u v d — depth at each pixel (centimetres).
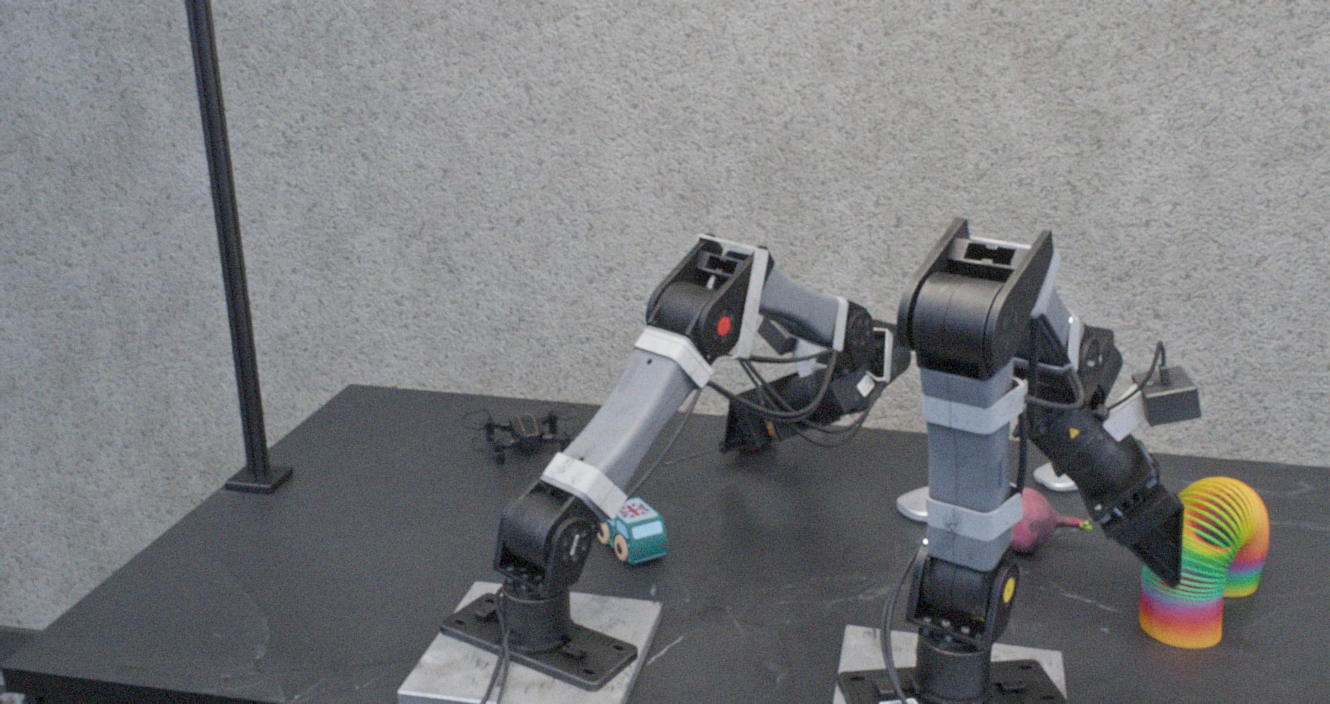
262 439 163.2
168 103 199.5
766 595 138.9
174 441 221.2
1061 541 150.2
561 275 194.4
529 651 123.3
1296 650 129.6
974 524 109.4
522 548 122.0
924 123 174.6
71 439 226.0
